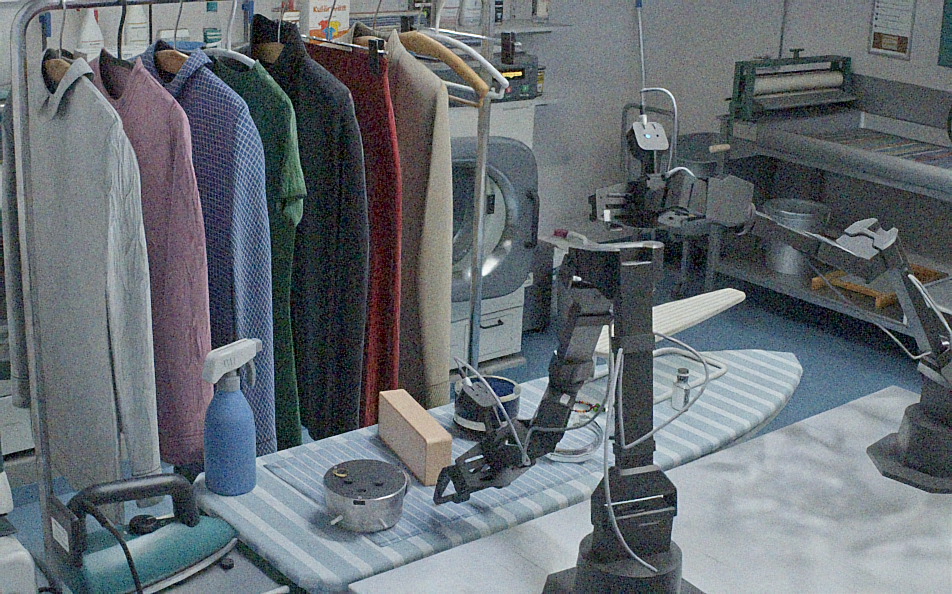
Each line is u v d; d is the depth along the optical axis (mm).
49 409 2238
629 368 1467
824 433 2073
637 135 1745
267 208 2096
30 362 2048
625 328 1459
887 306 4996
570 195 6101
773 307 5665
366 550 1716
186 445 2007
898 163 4660
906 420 1943
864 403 2201
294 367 2140
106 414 2026
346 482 1766
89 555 1574
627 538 1491
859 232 1807
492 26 2482
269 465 1939
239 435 1819
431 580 1593
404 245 2300
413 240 2285
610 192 1756
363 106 2217
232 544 1739
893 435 2051
